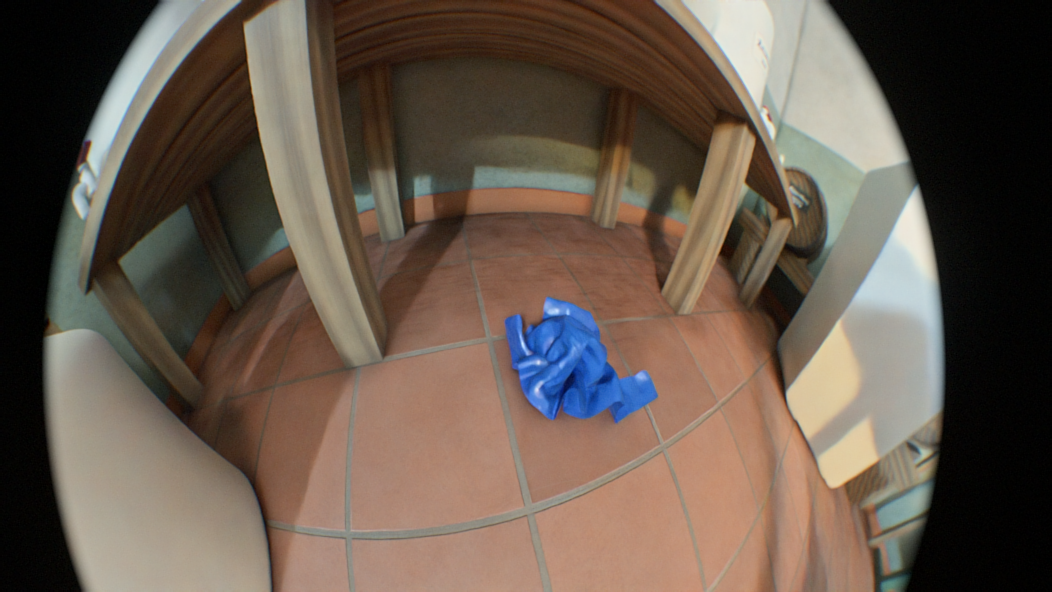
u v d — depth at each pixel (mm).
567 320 289
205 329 356
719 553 169
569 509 247
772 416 287
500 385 344
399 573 197
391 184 504
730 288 678
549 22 146
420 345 383
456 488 261
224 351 373
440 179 614
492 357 372
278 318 440
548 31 177
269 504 202
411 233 641
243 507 144
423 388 337
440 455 283
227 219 324
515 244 591
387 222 578
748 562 135
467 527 236
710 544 183
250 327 428
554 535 230
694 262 375
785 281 578
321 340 390
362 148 458
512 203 718
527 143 577
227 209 302
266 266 540
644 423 308
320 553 189
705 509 216
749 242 624
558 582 198
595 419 314
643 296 498
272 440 261
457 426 306
